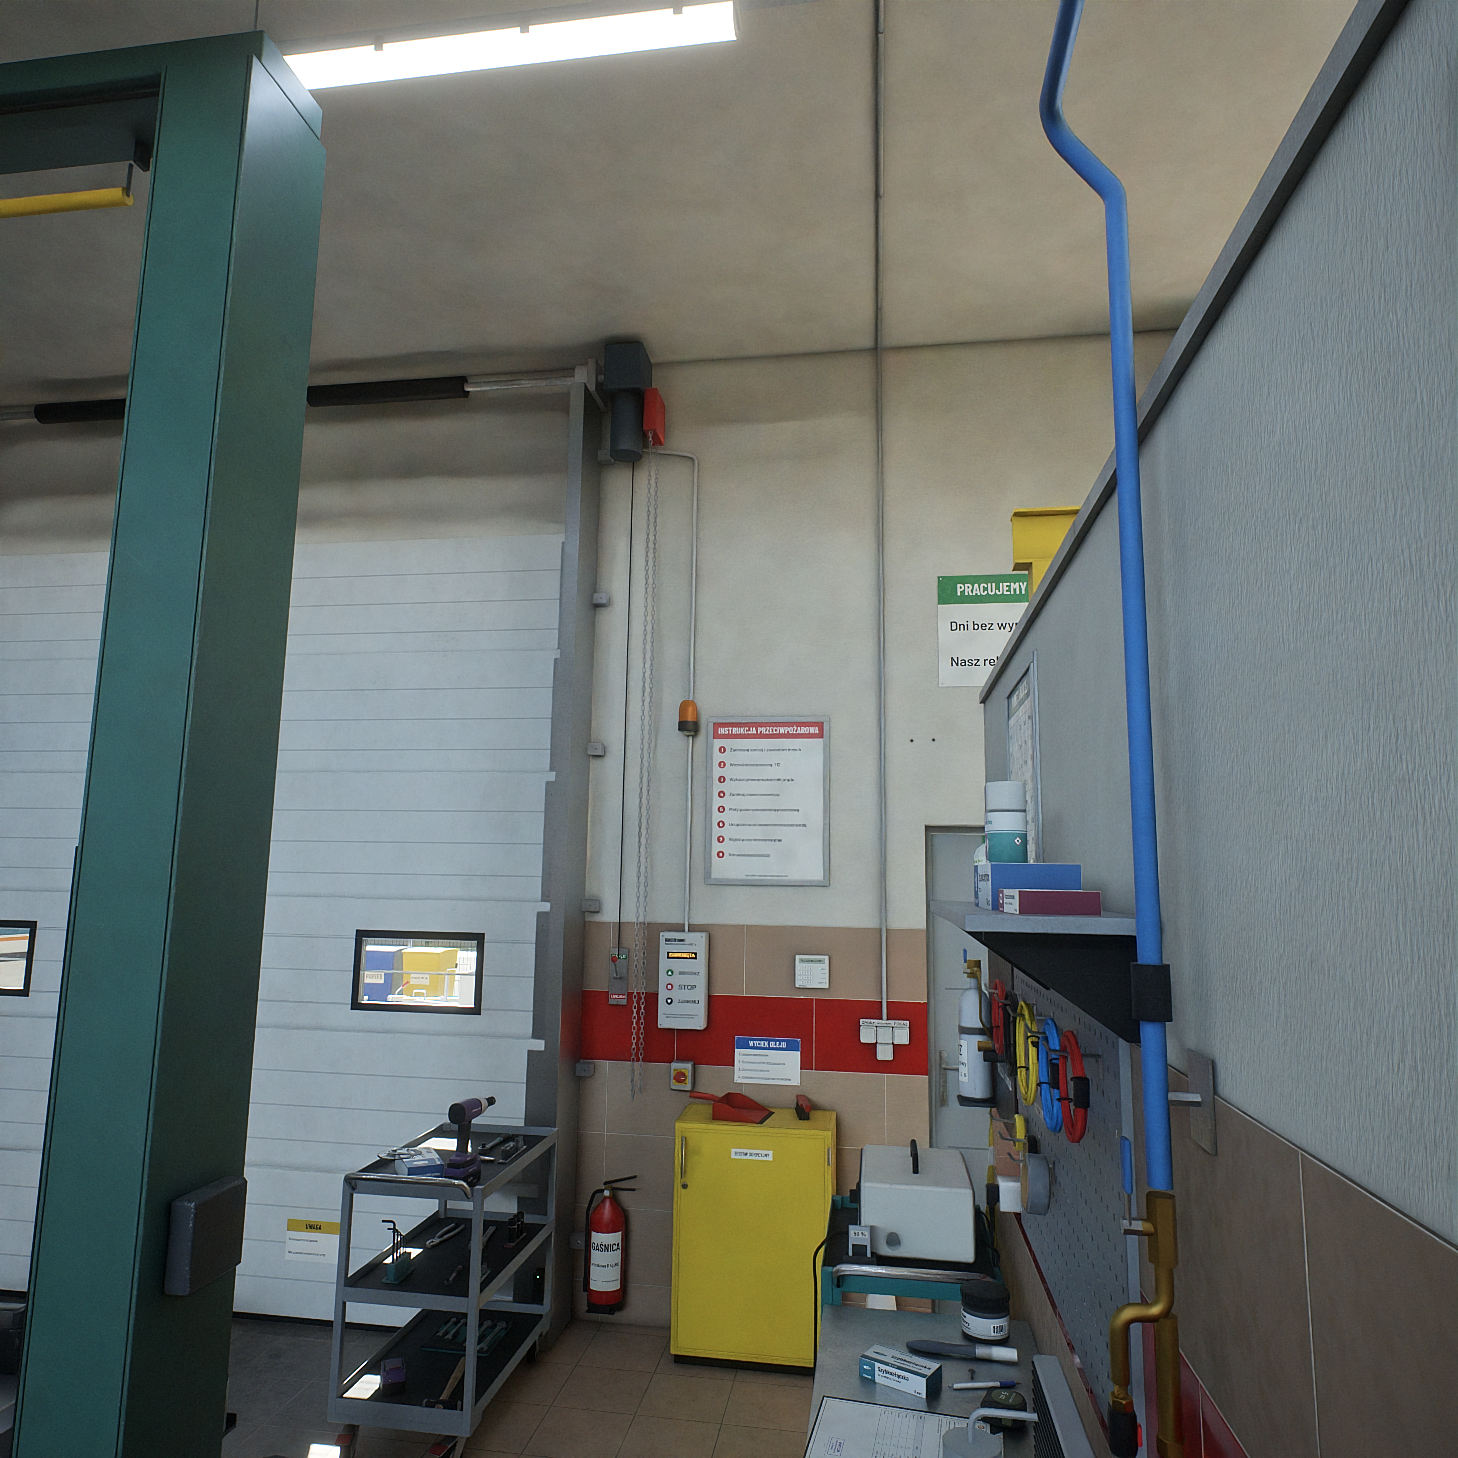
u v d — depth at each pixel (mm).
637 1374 3786
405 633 4762
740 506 4667
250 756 2285
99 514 5217
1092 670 1535
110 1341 1917
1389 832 649
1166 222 3743
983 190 3586
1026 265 4018
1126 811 1332
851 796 4390
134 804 2077
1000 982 2192
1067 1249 1668
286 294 2437
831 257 3988
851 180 3547
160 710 2099
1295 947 796
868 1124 4177
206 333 2218
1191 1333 1055
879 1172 2600
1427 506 602
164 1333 1998
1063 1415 1257
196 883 2101
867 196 3628
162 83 2340
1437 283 589
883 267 4047
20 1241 4382
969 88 3126
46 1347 1936
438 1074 4242
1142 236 3826
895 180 3543
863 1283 2342
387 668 4701
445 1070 4240
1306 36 2914
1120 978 1247
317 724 4716
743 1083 4281
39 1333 1942
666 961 4307
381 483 4982
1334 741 726
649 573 4689
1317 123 719
